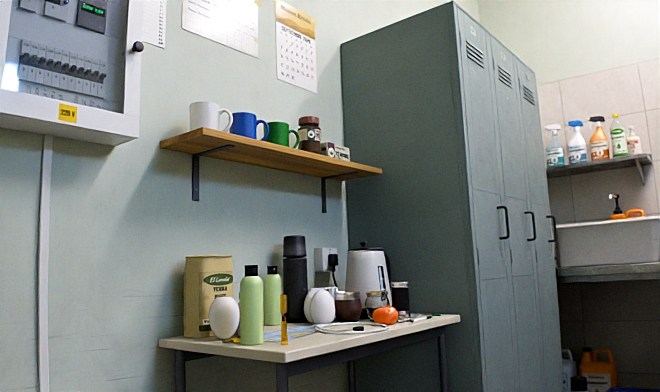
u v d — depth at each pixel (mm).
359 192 1908
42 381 1018
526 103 2236
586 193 2833
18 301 1014
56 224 1101
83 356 1108
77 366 1094
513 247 1883
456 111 1683
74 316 1106
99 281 1163
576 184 2873
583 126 2873
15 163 1045
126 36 1176
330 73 1968
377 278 1585
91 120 1083
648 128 2644
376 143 1879
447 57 1722
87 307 1132
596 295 2747
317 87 1893
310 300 1470
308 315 1467
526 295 1934
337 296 1456
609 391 2334
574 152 2745
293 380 1610
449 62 1716
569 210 2885
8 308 996
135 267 1239
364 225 1880
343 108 1996
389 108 1856
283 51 1764
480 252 1640
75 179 1148
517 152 2053
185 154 1395
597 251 2261
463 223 1632
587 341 2751
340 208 1912
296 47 1822
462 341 1598
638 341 2579
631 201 2674
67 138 1144
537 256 2094
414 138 1776
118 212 1222
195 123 1315
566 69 2959
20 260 1030
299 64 1824
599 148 2653
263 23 1705
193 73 1451
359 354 1225
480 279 1614
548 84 3023
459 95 1681
